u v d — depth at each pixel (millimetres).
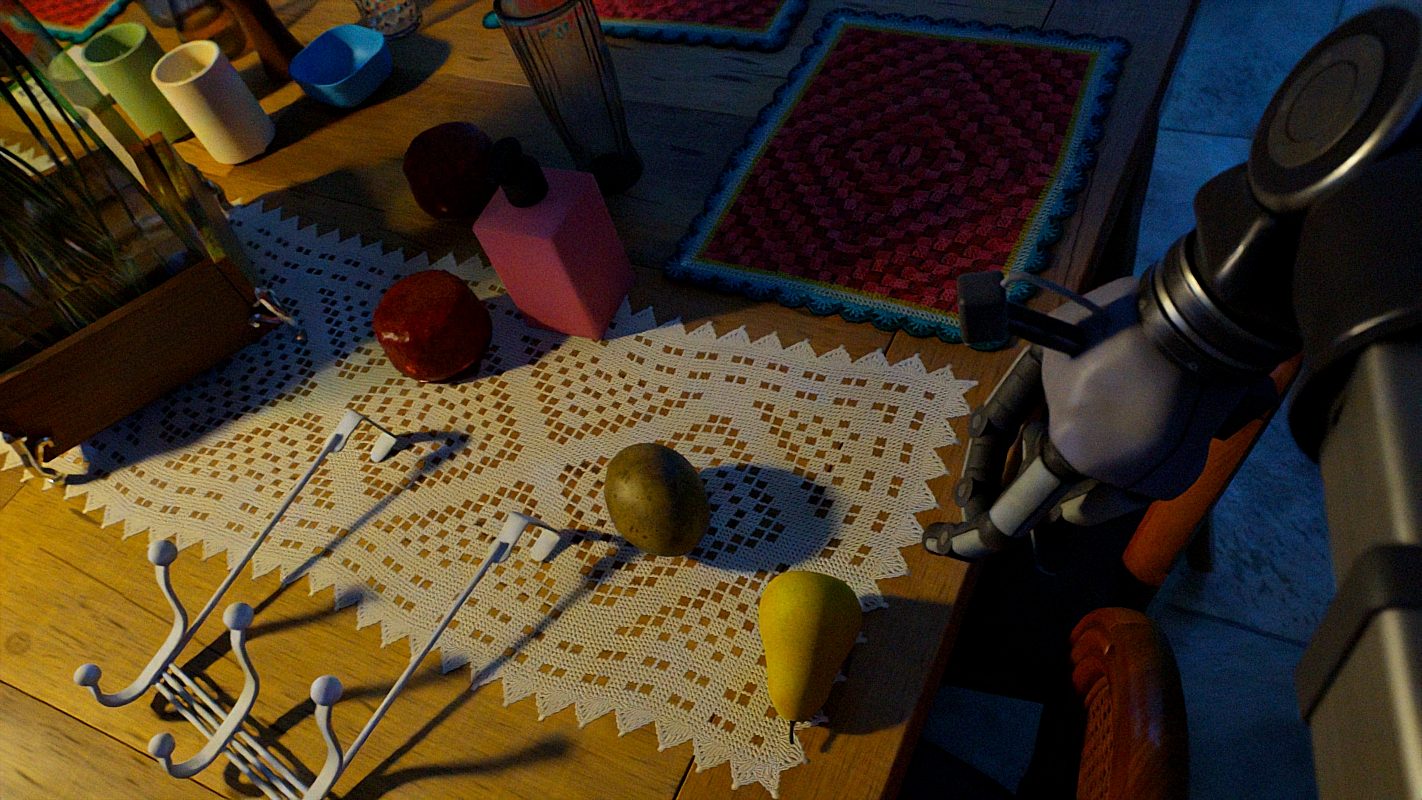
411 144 1061
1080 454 429
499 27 1255
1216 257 375
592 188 870
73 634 878
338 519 886
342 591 841
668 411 876
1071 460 432
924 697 706
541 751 732
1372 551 241
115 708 828
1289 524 1520
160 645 853
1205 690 1417
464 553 839
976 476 503
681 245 979
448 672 782
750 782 686
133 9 1468
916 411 822
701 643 749
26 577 924
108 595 894
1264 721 1380
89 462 988
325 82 1252
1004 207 918
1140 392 416
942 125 993
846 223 953
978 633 1053
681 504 747
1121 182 913
